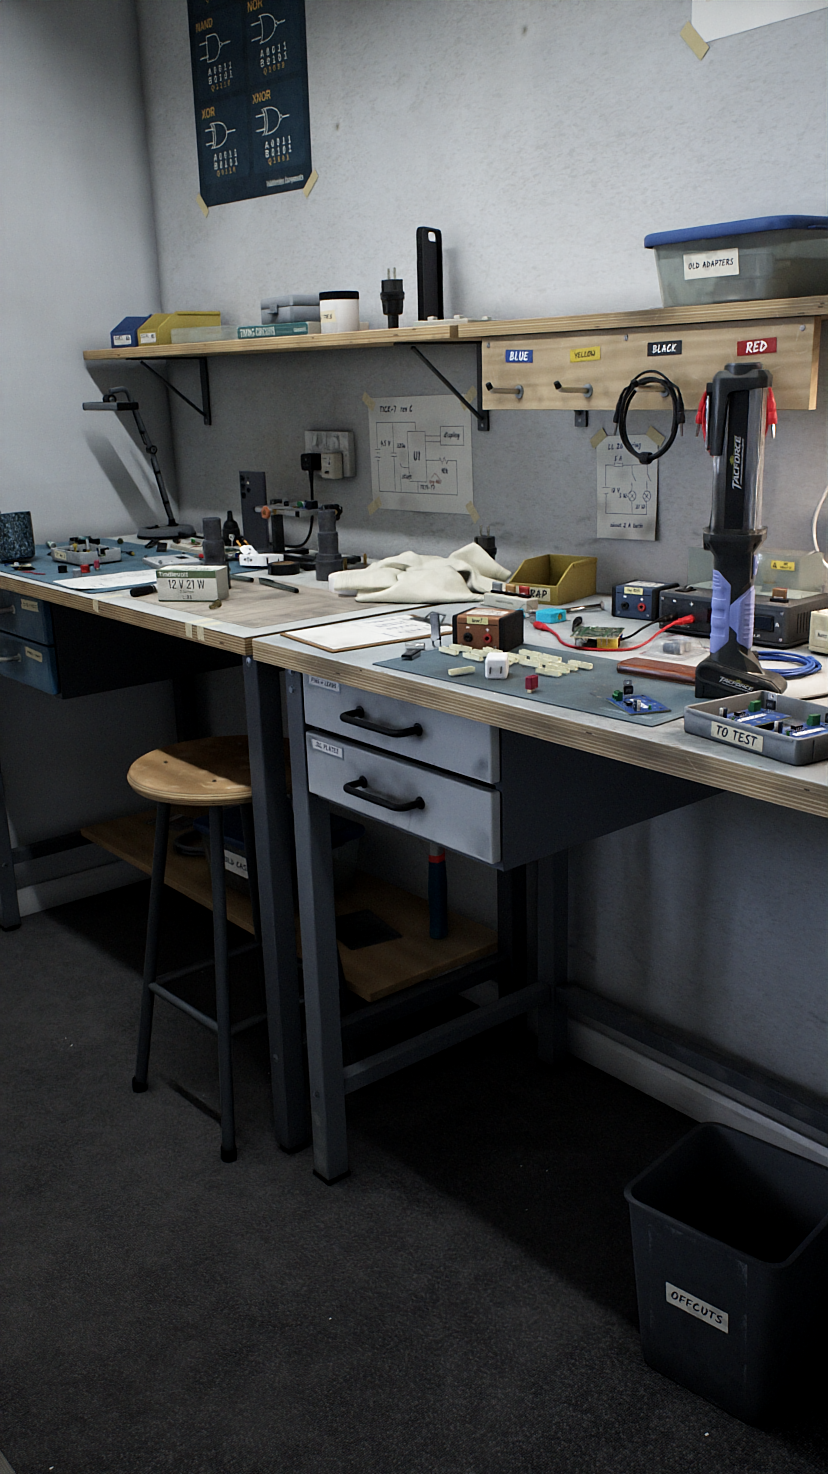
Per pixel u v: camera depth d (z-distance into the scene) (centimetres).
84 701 305.0
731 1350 151.2
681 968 211.3
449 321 199.7
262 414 273.7
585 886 225.2
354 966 227.3
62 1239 189.8
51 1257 186.0
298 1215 193.2
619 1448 150.3
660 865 210.1
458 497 230.0
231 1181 201.9
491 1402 157.5
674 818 205.6
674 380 161.9
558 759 155.1
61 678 244.3
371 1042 242.2
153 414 301.3
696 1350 155.3
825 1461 147.9
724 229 153.7
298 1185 200.3
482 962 231.3
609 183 189.9
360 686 159.5
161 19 272.5
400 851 267.2
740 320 152.8
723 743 121.4
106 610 211.8
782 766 114.3
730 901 200.1
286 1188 199.7
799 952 191.7
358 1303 174.7
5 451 280.7
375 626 181.1
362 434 248.2
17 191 271.3
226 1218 193.1
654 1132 211.2
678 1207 166.8
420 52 214.8
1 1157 210.3
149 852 285.4
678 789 171.9
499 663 148.1
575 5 188.2
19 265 274.6
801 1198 162.7
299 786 182.4
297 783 182.7
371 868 277.1
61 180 276.7
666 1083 217.9
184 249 284.2
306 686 175.2
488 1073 230.3
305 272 251.7
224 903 202.0
